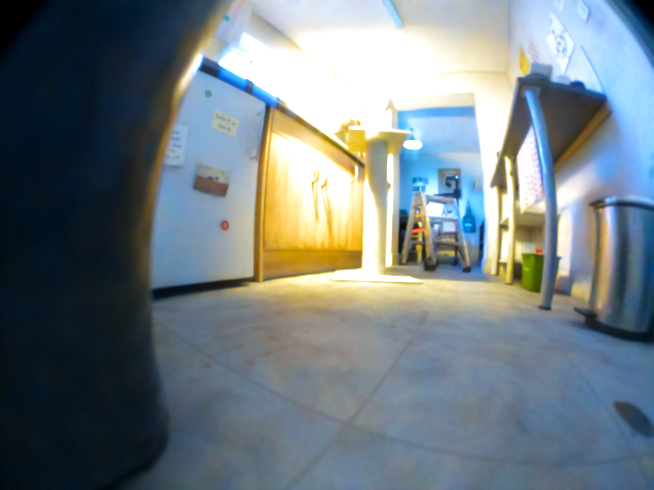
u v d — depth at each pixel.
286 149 1.038
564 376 0.216
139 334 0.112
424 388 0.247
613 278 0.312
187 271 0.681
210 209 0.724
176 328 0.392
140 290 0.114
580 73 0.337
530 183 0.738
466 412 0.193
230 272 0.839
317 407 0.215
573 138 0.632
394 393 0.240
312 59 1.810
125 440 0.085
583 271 0.762
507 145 0.997
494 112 1.640
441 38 1.257
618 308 0.294
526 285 1.060
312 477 0.128
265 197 0.983
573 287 0.870
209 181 0.696
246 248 0.893
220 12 0.090
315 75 1.724
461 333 0.429
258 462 0.137
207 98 0.589
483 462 0.125
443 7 0.846
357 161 1.689
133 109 0.072
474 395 0.221
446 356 0.330
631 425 0.074
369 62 1.845
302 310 0.586
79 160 0.055
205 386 0.227
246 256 0.898
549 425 0.140
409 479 0.124
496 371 0.268
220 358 0.300
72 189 0.056
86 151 0.057
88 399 0.068
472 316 0.553
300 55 1.647
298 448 0.157
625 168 0.320
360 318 0.533
